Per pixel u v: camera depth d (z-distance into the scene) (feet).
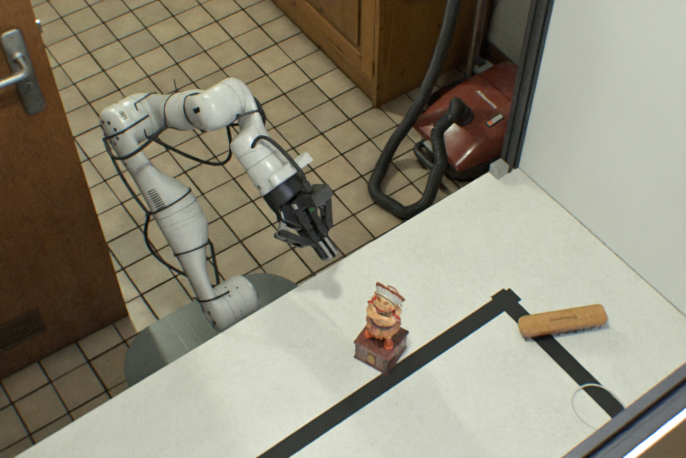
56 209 7.543
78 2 11.620
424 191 9.422
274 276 8.115
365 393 5.948
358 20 10.024
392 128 10.447
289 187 5.681
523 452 5.726
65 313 8.475
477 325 6.238
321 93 10.748
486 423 5.835
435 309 6.309
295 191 5.689
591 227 6.655
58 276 8.092
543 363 6.078
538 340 6.174
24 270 7.812
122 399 5.917
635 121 5.776
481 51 11.071
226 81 5.727
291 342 6.158
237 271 9.335
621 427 2.696
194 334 7.781
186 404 5.899
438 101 9.861
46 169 7.201
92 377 8.654
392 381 5.998
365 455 5.710
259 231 9.624
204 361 6.075
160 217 6.535
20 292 7.965
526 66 6.205
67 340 8.753
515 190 6.899
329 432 5.795
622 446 2.661
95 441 5.754
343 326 6.230
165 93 10.734
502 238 6.649
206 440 5.761
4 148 6.844
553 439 5.775
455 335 6.193
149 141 6.068
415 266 6.508
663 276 6.274
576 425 5.830
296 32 11.328
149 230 9.620
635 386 5.986
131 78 10.871
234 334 6.191
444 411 5.880
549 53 6.119
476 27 9.881
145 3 11.616
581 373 6.036
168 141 10.316
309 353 6.112
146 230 6.757
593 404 5.912
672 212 5.902
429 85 9.467
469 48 10.165
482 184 6.930
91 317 8.719
